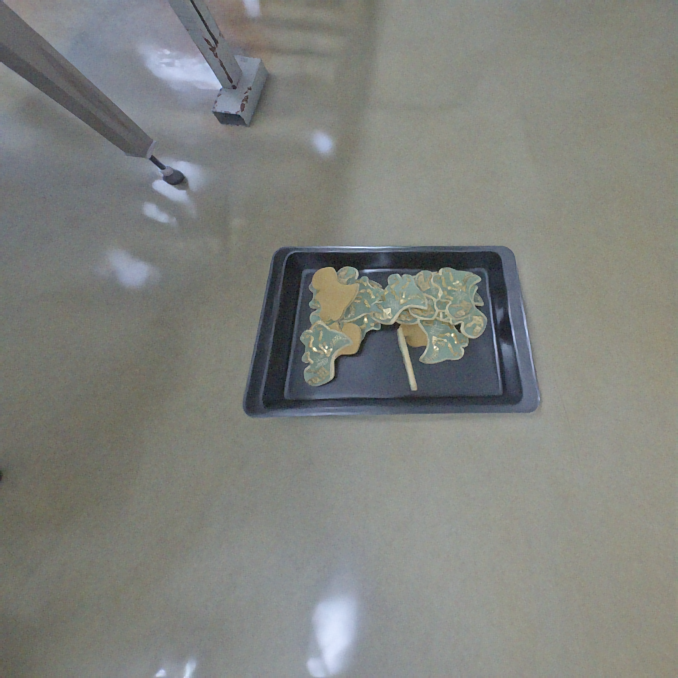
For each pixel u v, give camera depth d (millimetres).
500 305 492
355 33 833
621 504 418
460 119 712
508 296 471
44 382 469
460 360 486
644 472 433
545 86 761
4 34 400
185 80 738
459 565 388
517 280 482
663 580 393
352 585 380
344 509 407
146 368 475
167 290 527
